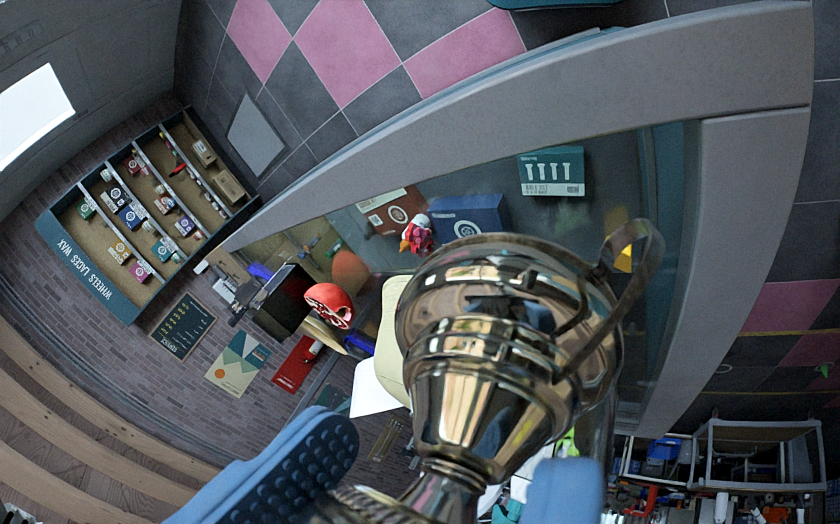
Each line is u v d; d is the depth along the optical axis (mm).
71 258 1177
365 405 429
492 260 70
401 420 4292
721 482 1059
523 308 64
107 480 813
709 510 1444
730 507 1295
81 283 1350
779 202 73
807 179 414
